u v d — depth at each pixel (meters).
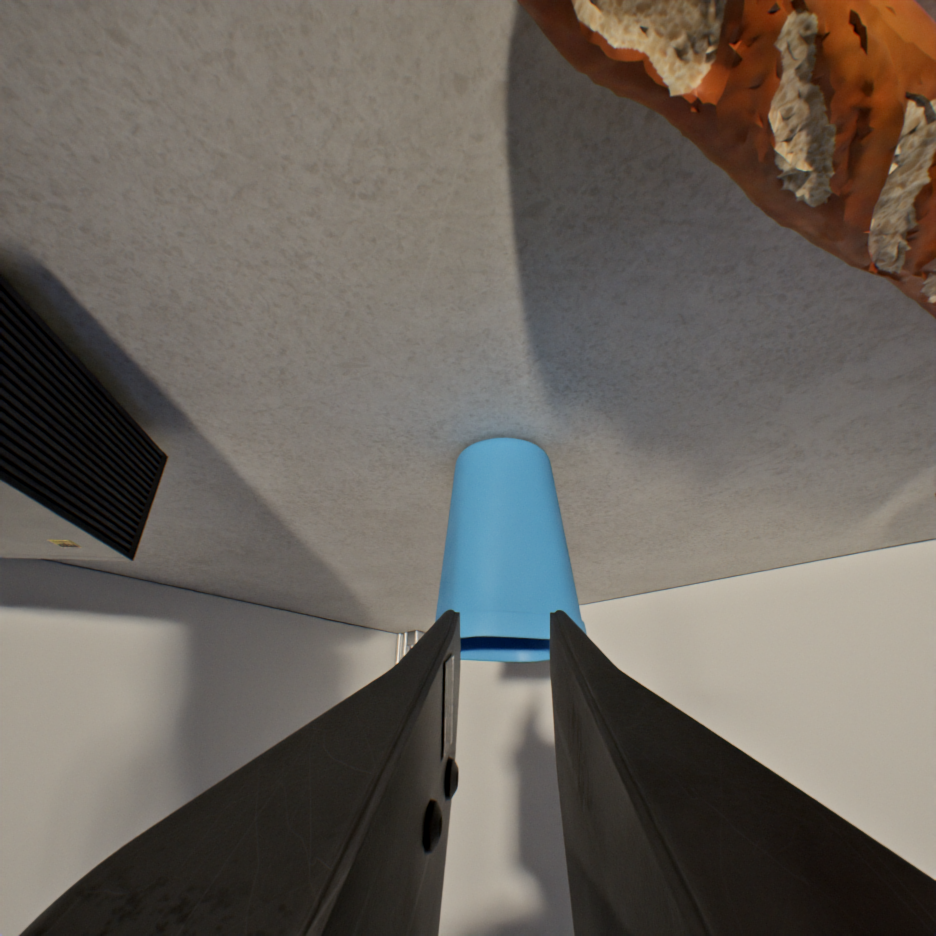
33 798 0.387
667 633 0.492
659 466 0.288
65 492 0.191
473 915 0.508
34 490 0.179
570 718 0.075
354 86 0.122
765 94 0.101
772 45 0.094
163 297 0.180
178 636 0.496
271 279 0.174
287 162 0.139
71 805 0.401
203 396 0.231
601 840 0.056
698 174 0.141
